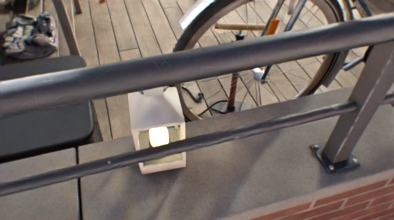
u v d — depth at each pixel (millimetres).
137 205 658
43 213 646
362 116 614
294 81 2104
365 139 777
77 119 1020
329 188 692
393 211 1066
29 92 367
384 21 464
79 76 380
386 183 850
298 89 2052
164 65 398
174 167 710
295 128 800
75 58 1233
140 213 646
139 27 2533
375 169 720
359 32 454
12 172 711
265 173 711
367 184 741
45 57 1775
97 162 512
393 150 755
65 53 1800
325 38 443
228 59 415
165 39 2425
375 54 537
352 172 714
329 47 450
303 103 860
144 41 2406
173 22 2585
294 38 435
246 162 730
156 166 693
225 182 695
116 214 645
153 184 691
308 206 803
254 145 763
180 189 683
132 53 2305
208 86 2069
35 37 1782
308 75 2150
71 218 639
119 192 678
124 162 518
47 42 1742
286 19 2618
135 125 592
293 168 720
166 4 2778
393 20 466
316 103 860
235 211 650
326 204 830
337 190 713
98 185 689
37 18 1943
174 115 602
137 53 2305
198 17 962
